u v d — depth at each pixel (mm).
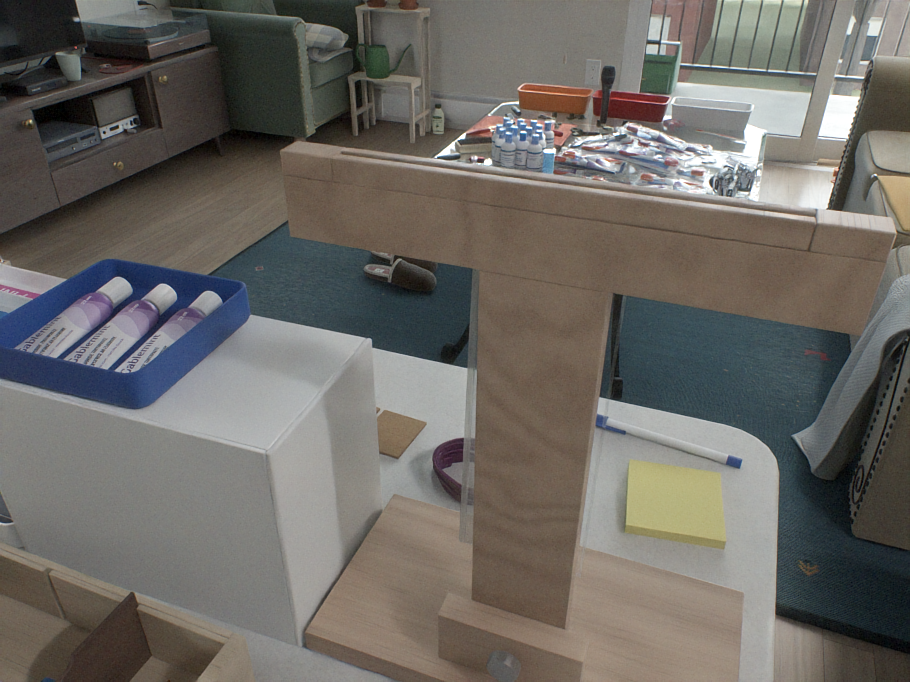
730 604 518
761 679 493
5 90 2652
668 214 301
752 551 584
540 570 433
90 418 458
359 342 517
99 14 3284
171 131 3235
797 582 1475
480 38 3778
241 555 477
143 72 3025
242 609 510
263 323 538
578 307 337
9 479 527
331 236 366
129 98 3088
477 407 388
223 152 3647
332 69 3693
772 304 304
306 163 350
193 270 2621
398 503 597
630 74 3649
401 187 338
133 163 3068
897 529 1520
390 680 490
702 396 2001
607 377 2073
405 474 655
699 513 605
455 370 792
